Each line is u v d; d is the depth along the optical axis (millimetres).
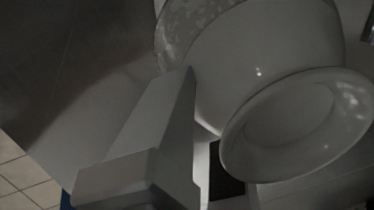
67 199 724
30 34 186
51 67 202
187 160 101
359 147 322
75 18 185
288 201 365
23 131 231
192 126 112
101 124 240
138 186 76
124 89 224
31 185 1628
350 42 232
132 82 221
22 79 204
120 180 80
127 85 222
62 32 189
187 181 90
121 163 83
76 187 87
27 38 187
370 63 250
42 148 245
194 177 303
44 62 199
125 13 189
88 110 230
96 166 88
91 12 184
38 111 222
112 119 239
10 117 221
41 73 204
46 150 247
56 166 261
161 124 99
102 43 198
